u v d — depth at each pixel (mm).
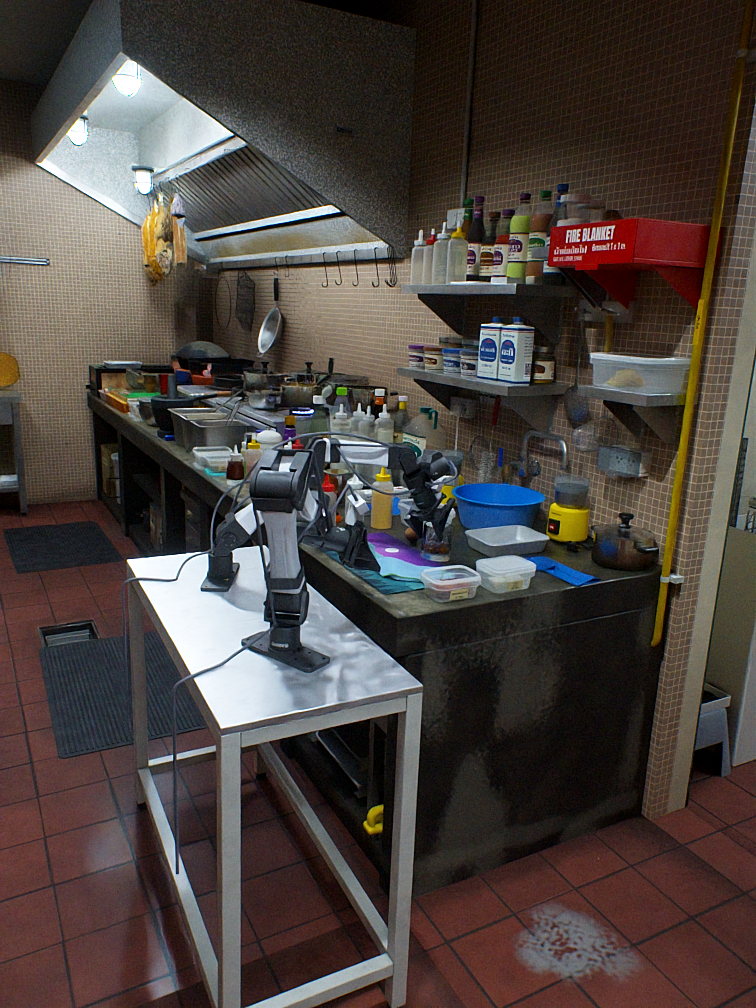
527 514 2430
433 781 1935
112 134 5212
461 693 1910
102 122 4995
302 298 4274
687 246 1913
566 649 2050
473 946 1862
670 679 2238
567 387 2489
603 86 2262
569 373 2478
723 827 2333
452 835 2011
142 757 2262
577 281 2246
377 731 2135
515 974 1792
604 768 2240
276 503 1434
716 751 2676
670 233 1877
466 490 2622
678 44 2032
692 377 2007
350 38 2966
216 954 1813
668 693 2249
